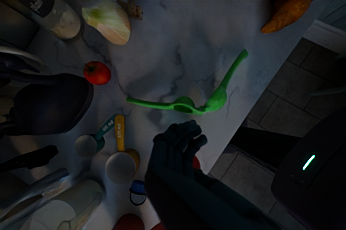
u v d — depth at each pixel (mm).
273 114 1095
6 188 248
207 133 246
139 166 254
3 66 146
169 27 260
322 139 178
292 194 171
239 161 1102
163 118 254
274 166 379
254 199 1082
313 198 150
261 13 247
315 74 1084
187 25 257
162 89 256
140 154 255
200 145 132
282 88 1097
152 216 248
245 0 250
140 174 253
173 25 260
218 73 249
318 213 143
